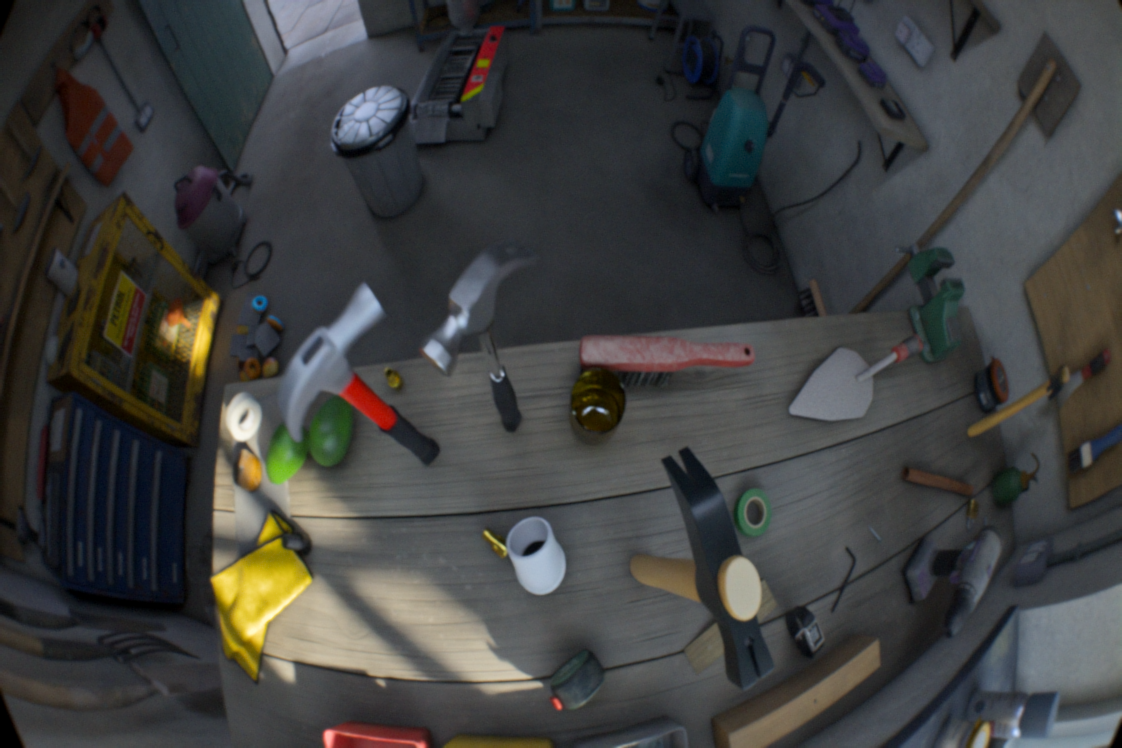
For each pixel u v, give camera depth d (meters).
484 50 1.934
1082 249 0.255
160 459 1.086
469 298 0.291
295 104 2.218
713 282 1.744
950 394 0.625
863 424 0.600
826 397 0.605
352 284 1.694
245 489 0.510
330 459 0.515
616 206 1.866
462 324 0.296
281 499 0.527
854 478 0.567
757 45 1.700
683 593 0.301
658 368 0.548
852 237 1.305
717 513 0.238
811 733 0.423
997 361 0.568
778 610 0.500
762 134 1.497
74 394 0.578
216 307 1.597
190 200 1.326
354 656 0.460
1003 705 0.174
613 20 2.358
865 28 0.932
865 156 1.137
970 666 0.285
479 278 0.298
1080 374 0.285
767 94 1.728
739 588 0.208
